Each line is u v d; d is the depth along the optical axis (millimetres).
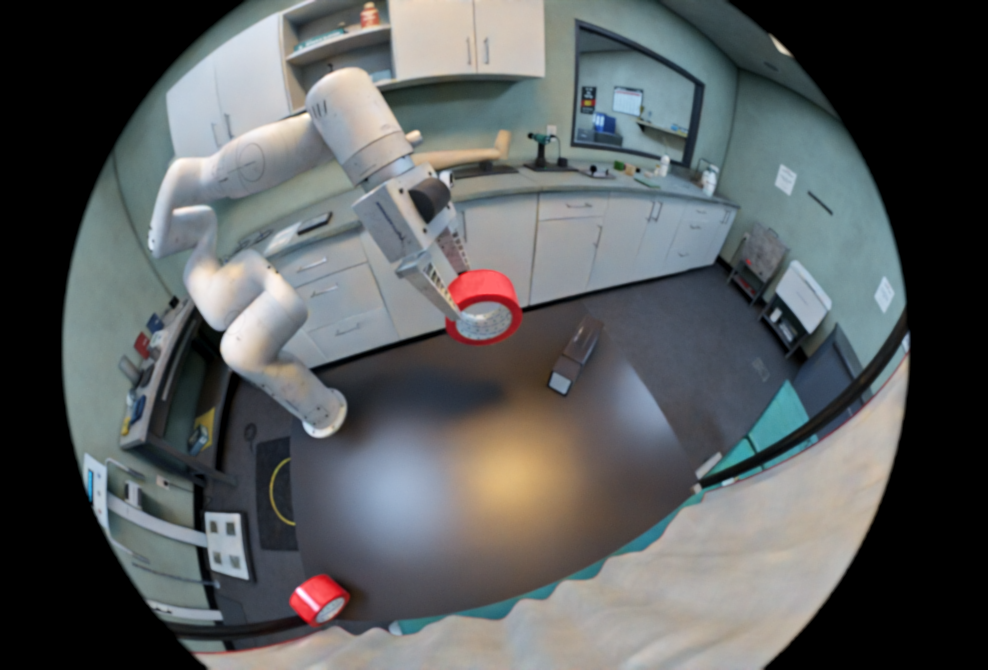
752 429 605
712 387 1319
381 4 341
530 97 1059
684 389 1336
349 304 1208
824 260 786
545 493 418
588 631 142
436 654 145
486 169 1136
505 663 134
